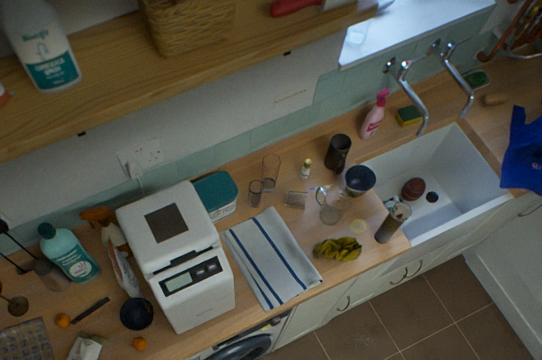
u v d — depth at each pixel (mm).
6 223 988
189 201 888
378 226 1214
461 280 2148
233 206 1179
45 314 1128
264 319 1142
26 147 627
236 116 1048
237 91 971
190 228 870
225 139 1109
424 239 1246
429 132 1353
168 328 1120
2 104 625
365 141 1300
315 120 1220
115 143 939
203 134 1050
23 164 871
